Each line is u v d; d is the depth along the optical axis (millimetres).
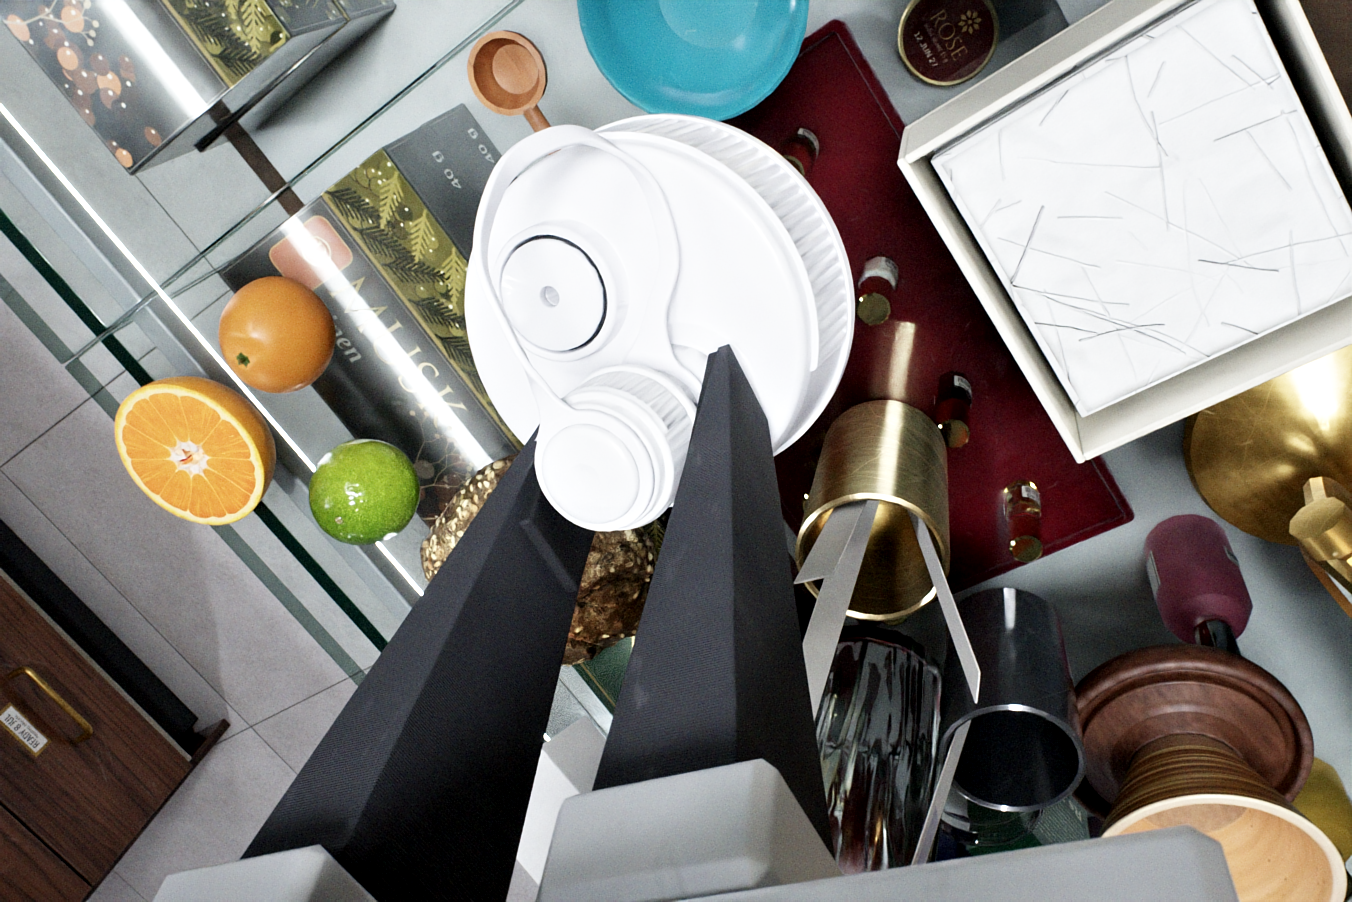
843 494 412
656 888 87
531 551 163
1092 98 373
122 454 535
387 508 510
